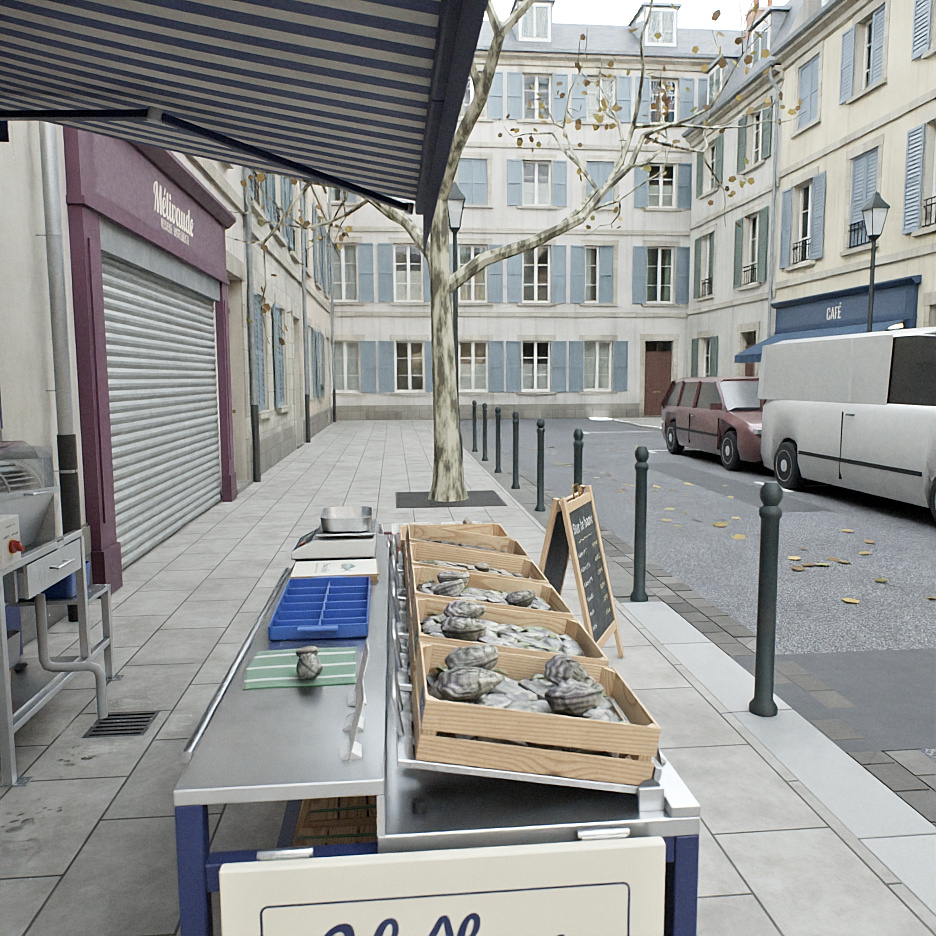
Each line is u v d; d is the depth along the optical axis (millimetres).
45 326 4767
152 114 3111
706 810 2729
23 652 4338
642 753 1278
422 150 3171
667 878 1302
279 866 1161
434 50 2254
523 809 1285
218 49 2484
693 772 2991
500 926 1202
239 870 1153
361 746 1310
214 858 1208
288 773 1221
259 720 1411
